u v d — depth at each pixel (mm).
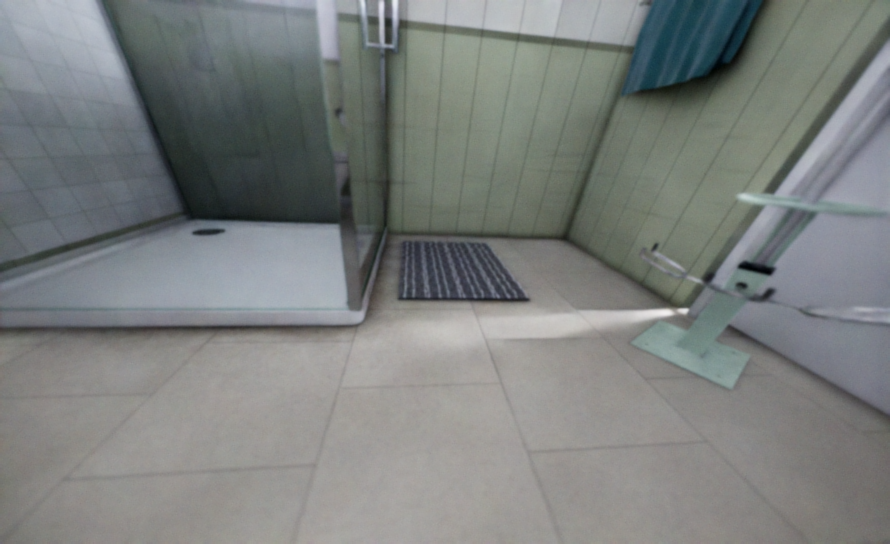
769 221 719
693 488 427
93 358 592
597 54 1174
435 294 921
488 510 385
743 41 786
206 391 534
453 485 411
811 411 577
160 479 395
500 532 364
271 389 547
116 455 421
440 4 1048
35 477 389
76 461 410
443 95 1207
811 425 546
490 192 1459
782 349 737
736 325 841
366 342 692
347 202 568
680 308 946
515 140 1331
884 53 549
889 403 572
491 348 700
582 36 1137
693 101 921
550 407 548
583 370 648
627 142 1197
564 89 1233
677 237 960
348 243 617
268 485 397
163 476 399
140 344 639
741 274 607
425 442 468
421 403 538
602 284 1093
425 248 1313
